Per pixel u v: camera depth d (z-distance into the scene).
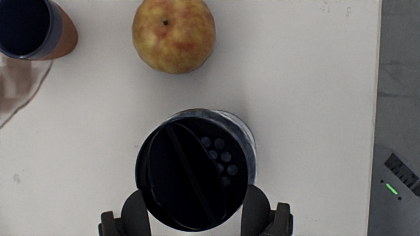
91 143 0.343
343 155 0.313
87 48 0.342
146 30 0.268
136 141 0.337
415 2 0.997
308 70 0.316
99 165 0.342
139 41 0.271
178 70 0.288
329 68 0.314
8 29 0.302
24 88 0.351
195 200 0.199
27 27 0.322
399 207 0.855
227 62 0.325
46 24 0.336
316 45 0.315
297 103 0.318
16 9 0.302
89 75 0.342
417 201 0.850
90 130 0.343
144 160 0.206
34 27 0.328
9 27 0.303
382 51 1.010
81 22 0.343
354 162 0.312
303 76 0.317
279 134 0.320
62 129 0.346
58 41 0.292
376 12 0.309
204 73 0.328
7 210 0.355
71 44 0.321
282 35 0.319
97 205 0.342
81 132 0.344
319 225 0.316
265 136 0.321
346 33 0.312
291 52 0.318
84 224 0.344
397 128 1.007
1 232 0.356
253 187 0.195
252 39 0.322
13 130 0.353
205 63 0.328
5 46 0.290
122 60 0.338
